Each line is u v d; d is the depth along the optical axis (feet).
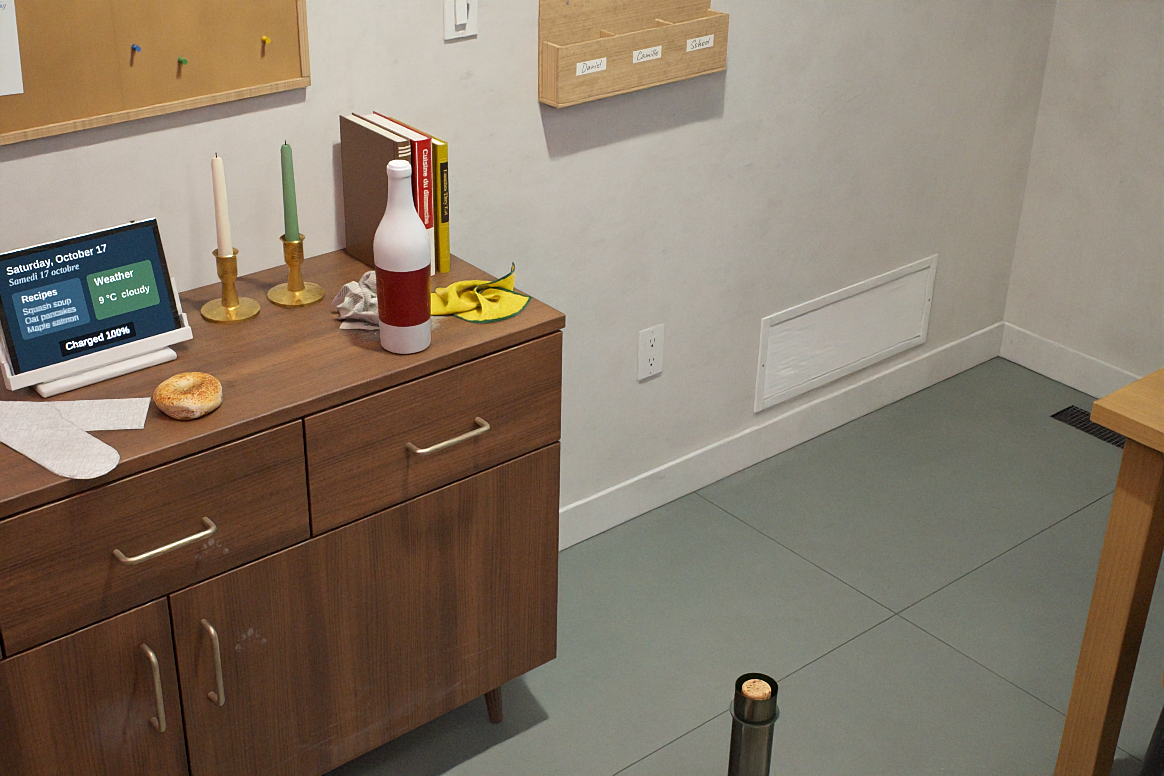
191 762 7.314
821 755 8.884
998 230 12.877
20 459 6.428
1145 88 11.795
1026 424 12.477
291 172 7.608
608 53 9.025
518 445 7.957
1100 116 12.160
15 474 6.321
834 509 11.260
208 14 7.455
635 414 10.722
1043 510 11.312
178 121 7.611
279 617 7.330
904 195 11.820
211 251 8.011
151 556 6.562
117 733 6.959
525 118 9.058
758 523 11.069
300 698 7.622
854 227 11.559
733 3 9.826
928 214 12.126
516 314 7.793
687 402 11.048
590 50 8.926
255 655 7.322
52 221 7.380
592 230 9.768
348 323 7.649
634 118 9.638
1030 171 12.810
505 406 7.787
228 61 7.618
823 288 11.594
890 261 12.030
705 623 9.988
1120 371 12.641
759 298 11.136
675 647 9.755
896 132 11.454
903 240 12.038
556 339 7.845
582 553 10.678
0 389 6.973
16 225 7.271
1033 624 10.058
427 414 7.458
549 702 9.250
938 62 11.465
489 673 8.493
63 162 7.304
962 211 12.421
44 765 6.763
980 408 12.705
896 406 12.705
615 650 9.714
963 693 9.413
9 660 6.442
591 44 8.913
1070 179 12.535
